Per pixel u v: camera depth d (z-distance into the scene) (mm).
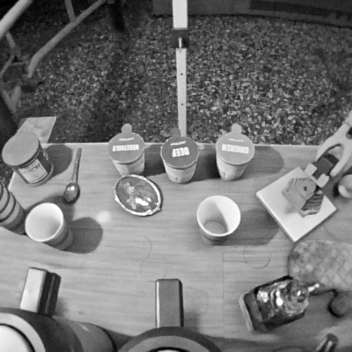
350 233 645
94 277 629
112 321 574
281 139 1745
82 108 1975
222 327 556
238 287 601
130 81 2111
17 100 977
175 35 662
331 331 525
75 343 342
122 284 618
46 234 660
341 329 524
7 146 704
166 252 654
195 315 574
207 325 561
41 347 275
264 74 2095
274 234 661
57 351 284
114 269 638
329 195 706
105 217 710
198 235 673
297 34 2417
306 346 515
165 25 2543
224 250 649
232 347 532
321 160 507
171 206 718
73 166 800
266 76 2080
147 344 277
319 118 1824
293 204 672
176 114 1893
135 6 2824
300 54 2235
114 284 619
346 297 538
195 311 579
